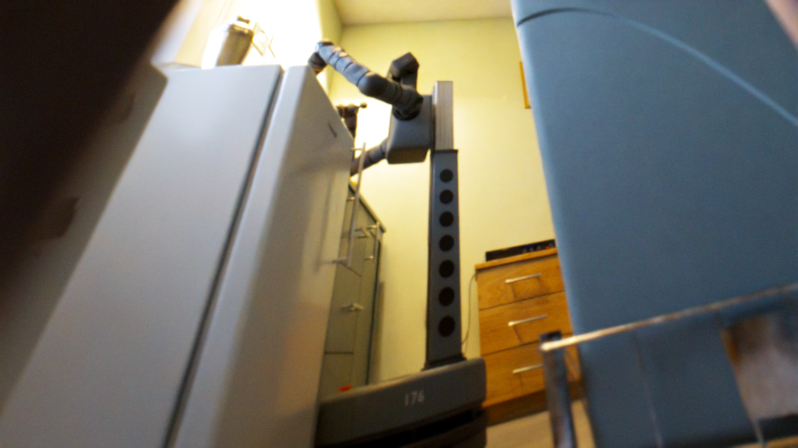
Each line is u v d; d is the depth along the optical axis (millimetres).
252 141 812
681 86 557
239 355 618
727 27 574
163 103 832
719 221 457
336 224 1084
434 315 1212
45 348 582
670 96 556
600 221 507
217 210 725
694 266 444
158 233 690
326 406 1000
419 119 1546
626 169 527
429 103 1604
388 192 2400
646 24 624
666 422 388
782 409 353
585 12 690
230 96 864
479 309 1774
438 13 3245
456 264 1318
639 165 523
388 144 1495
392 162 1558
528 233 2379
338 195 1110
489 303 1794
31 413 541
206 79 879
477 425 1034
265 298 702
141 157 761
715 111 523
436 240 1342
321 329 950
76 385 564
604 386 422
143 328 611
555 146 586
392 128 1508
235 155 790
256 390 662
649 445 385
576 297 476
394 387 982
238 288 660
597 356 438
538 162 2668
